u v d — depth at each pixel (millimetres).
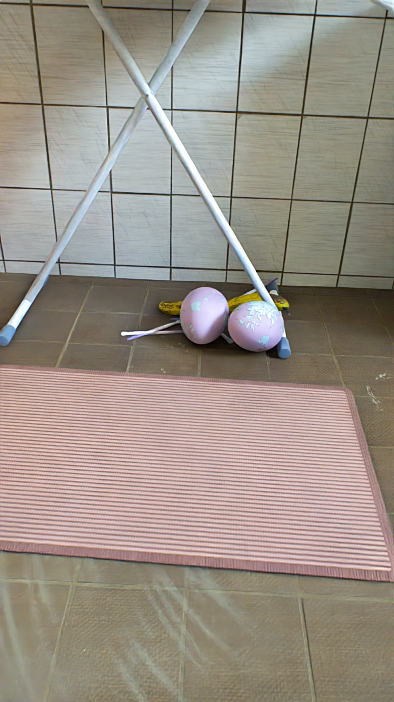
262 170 1402
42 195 1456
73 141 1380
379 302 1503
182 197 1445
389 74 1278
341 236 1486
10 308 1409
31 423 1024
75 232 1506
